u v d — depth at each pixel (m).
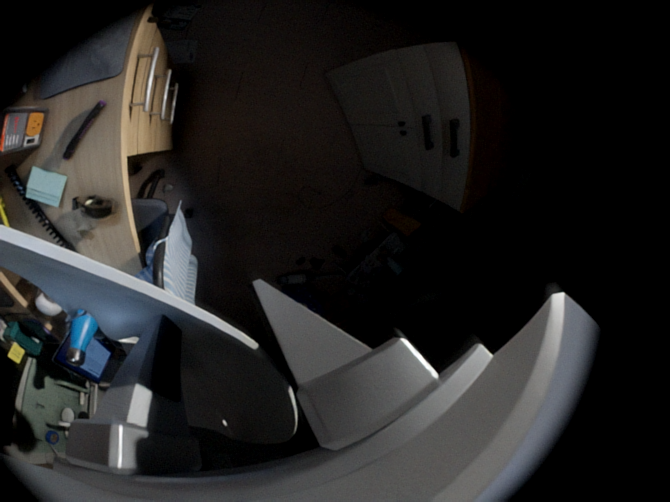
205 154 0.734
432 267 2.022
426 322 2.582
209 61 0.316
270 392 0.054
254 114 0.618
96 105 0.092
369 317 3.347
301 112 0.646
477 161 0.283
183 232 0.601
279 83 0.488
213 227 1.112
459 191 0.442
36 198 0.134
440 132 0.317
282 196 1.074
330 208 1.237
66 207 0.200
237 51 0.297
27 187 0.108
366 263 1.461
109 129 0.143
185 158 0.714
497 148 0.220
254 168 0.879
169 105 0.361
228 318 1.982
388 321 3.269
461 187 0.418
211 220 1.068
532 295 0.805
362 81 0.362
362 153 0.876
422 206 1.423
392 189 1.194
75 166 0.157
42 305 0.198
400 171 0.711
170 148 0.577
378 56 0.187
